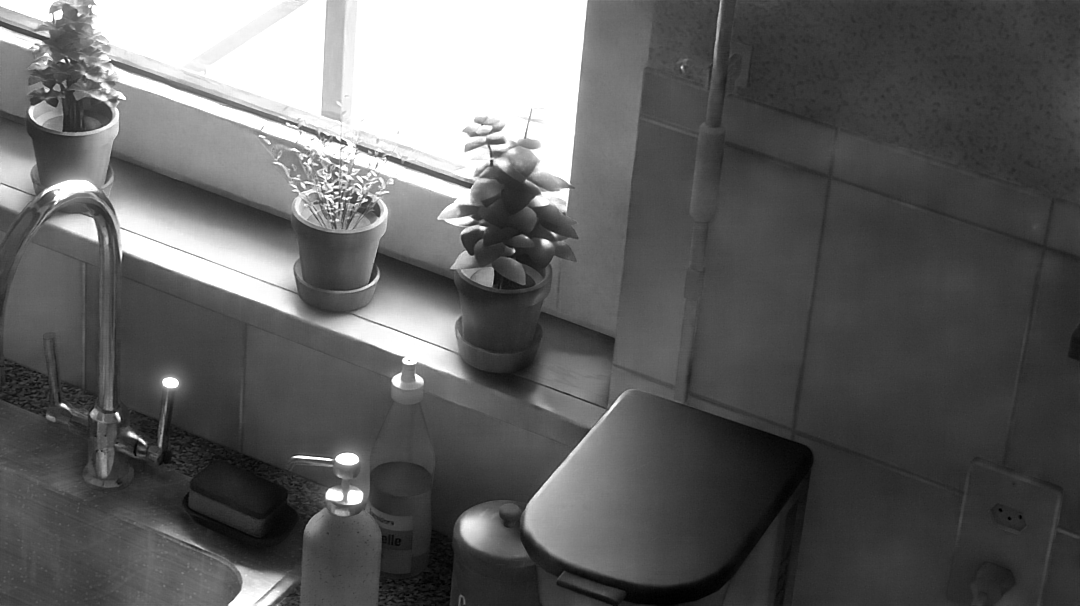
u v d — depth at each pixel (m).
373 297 2.876
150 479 2.926
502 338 2.757
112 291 2.808
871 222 2.508
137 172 3.056
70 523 2.901
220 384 2.960
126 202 2.997
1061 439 2.501
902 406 2.567
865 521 2.636
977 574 2.577
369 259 2.835
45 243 2.957
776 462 2.450
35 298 3.040
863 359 2.567
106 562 2.896
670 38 2.543
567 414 2.722
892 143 2.476
